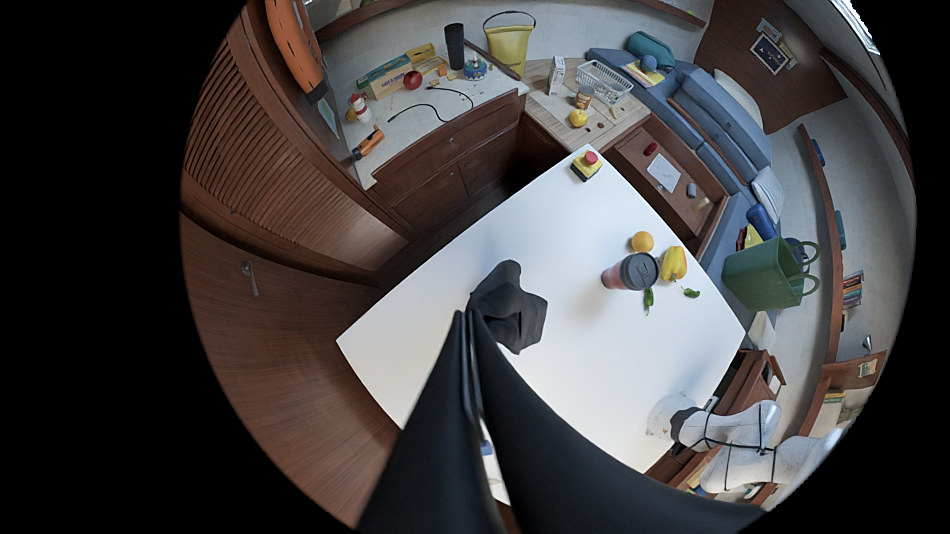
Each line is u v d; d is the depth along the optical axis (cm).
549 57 125.3
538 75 116.7
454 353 5.5
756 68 114.6
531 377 47.8
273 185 28.0
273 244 34.3
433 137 69.6
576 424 43.9
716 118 97.1
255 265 23.0
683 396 46.9
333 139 47.7
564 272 59.2
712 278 78.3
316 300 46.8
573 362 50.9
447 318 49.7
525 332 26.3
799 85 85.5
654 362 53.4
